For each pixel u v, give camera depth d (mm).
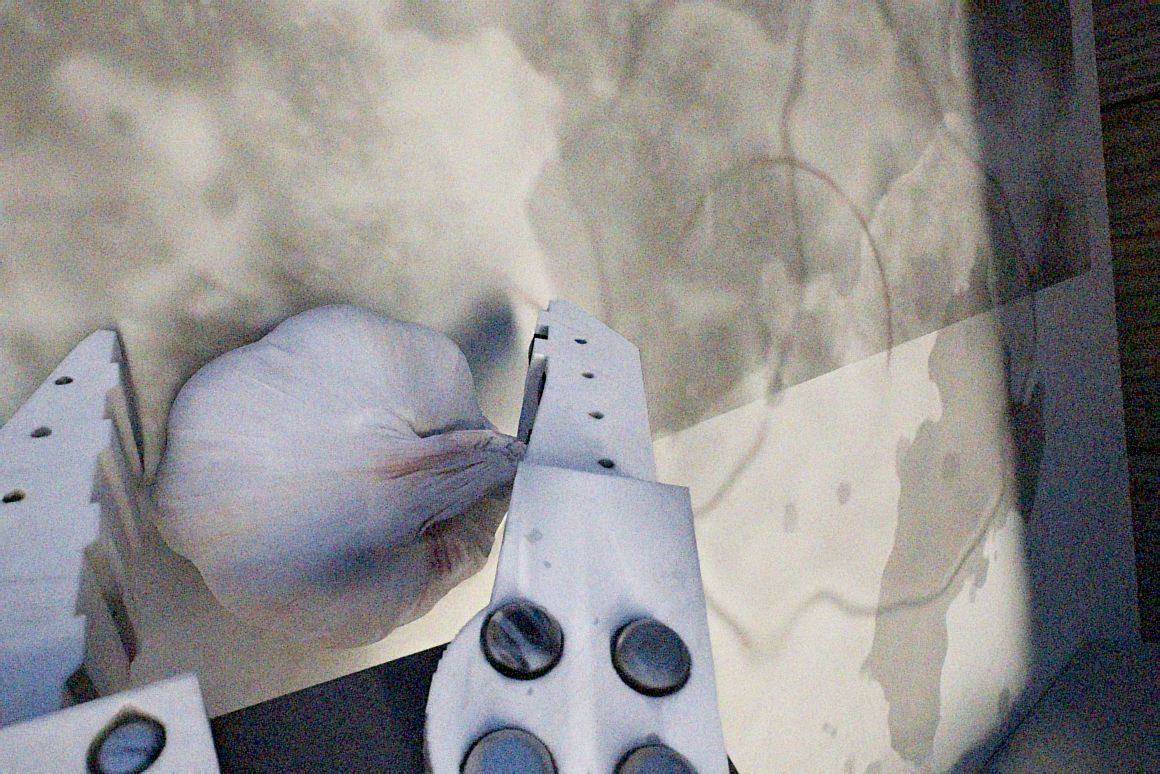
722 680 185
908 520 236
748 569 190
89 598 62
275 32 118
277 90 119
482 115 141
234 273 115
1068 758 256
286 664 121
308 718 51
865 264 220
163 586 110
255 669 118
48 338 101
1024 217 283
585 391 96
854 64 215
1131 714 269
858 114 216
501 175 144
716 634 183
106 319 105
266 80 117
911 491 237
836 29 209
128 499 80
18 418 75
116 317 106
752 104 188
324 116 123
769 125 192
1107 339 337
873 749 226
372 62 128
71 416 77
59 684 52
